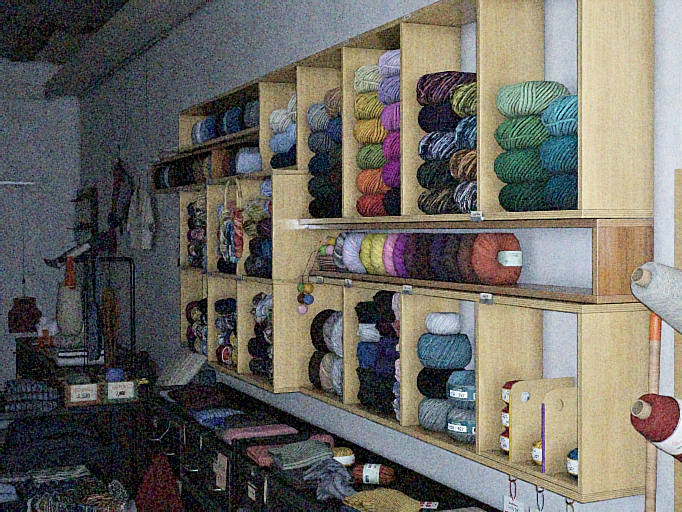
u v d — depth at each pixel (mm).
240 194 3961
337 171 3425
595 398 2207
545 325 2650
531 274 2705
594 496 2211
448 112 2796
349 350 3360
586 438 2199
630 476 2250
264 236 3927
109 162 7961
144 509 4631
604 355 2214
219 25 5241
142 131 6893
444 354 2859
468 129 2644
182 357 5380
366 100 3209
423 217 2839
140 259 7008
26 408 4895
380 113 3208
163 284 6418
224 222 4116
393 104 3047
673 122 2205
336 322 3511
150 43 6566
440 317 2884
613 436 2229
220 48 5231
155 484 4535
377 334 3256
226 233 4076
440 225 2831
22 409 4889
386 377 3136
